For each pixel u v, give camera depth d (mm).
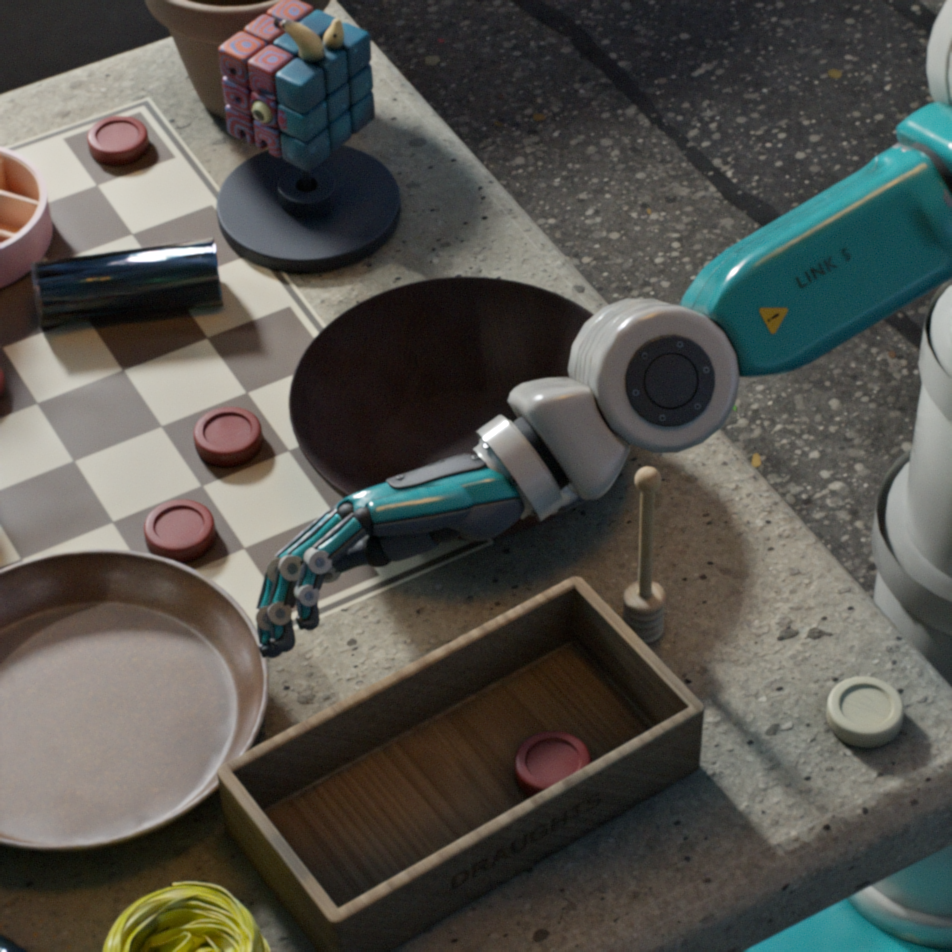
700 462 1302
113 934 1057
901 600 1565
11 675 1203
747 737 1178
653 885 1122
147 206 1447
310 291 1396
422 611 1234
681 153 2635
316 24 1362
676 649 1216
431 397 1333
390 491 978
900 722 1171
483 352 1334
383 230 1415
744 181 2602
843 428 2354
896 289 988
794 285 981
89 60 2564
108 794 1154
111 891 1124
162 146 1485
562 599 1186
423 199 1449
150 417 1329
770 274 978
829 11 2802
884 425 2356
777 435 2349
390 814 1145
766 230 1008
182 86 1525
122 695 1193
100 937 1107
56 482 1297
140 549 1265
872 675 1203
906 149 997
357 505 977
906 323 2451
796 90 2706
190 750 1170
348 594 1242
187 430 1322
